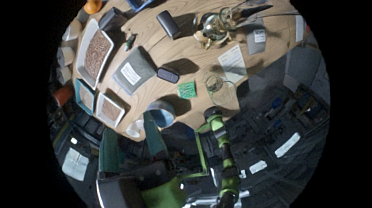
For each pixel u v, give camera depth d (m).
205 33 0.135
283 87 1.699
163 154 0.066
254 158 4.383
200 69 0.244
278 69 1.170
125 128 0.394
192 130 1.781
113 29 0.089
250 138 1.567
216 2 0.098
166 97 0.297
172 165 0.072
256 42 0.157
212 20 0.104
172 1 0.093
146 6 0.085
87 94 0.178
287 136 3.142
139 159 4.108
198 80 0.270
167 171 0.050
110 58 0.152
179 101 0.320
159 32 0.150
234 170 0.192
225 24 0.084
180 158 4.824
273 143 3.891
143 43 0.160
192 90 0.285
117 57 0.160
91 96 0.194
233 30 0.092
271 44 0.169
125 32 0.121
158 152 0.066
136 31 0.130
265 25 0.119
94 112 0.265
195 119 0.682
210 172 3.295
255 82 1.396
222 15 0.072
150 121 0.094
